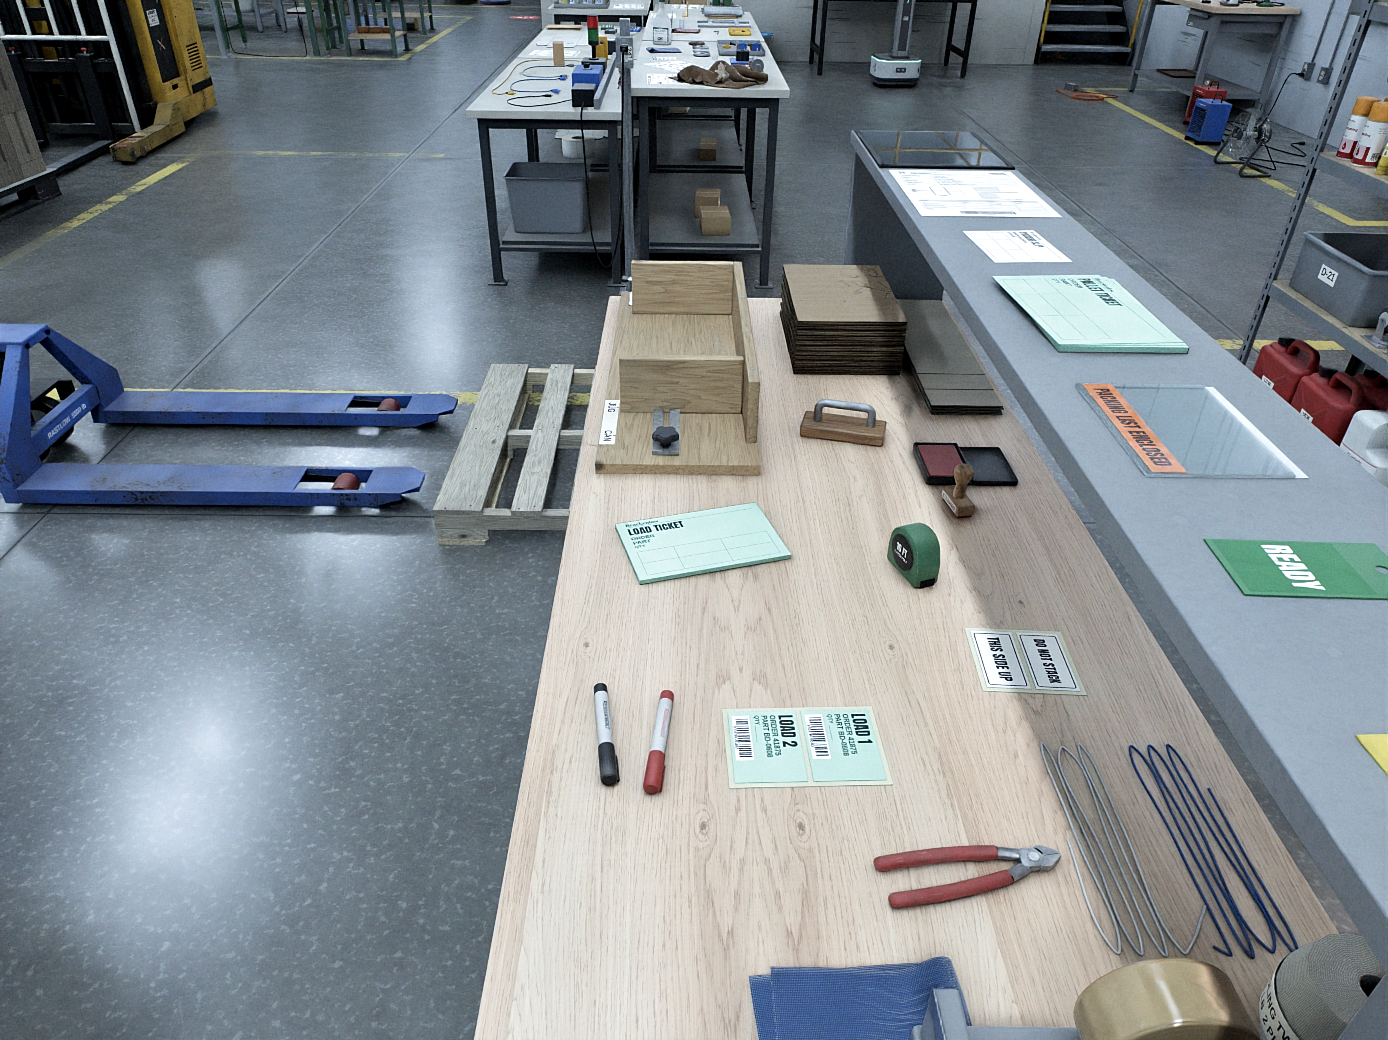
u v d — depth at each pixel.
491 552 2.800
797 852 0.922
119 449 3.274
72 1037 1.616
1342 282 2.986
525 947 0.836
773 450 1.578
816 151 7.098
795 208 5.834
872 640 1.183
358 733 2.200
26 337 2.964
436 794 2.056
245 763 2.121
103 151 6.702
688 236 4.688
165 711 2.250
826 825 0.949
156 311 4.317
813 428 1.604
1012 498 1.463
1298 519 0.763
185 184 6.105
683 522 1.382
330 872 1.891
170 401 3.414
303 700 2.286
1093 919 0.865
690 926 0.855
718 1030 0.778
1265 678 0.608
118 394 3.444
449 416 3.508
